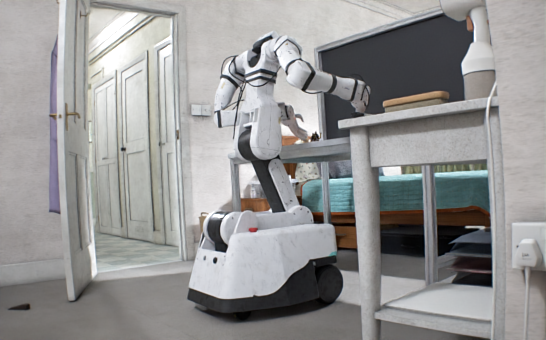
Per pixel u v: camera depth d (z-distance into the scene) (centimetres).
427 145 111.5
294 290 201.1
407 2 548.6
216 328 188.4
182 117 369.0
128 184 538.8
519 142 82.3
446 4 105.5
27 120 289.3
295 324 189.3
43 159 296.2
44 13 296.7
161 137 468.4
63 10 236.4
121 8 340.7
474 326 104.3
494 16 84.4
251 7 421.0
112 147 576.0
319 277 213.3
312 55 471.0
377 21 549.4
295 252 205.2
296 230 208.3
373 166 124.4
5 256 275.4
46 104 298.3
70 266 235.3
